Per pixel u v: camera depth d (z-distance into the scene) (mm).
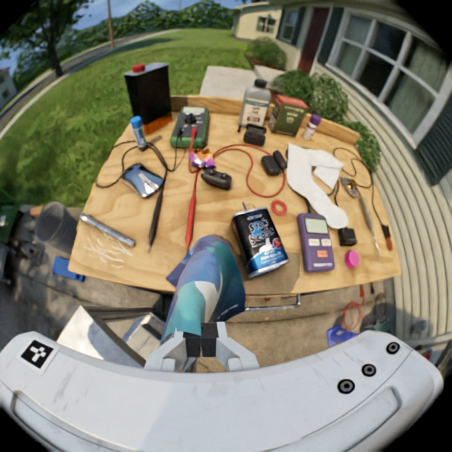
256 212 306
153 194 363
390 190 1129
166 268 297
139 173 355
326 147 505
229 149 439
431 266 579
